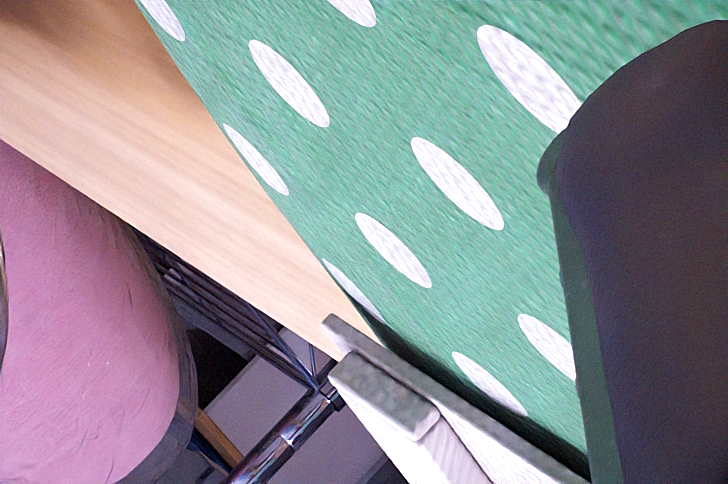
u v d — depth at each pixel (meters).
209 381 4.663
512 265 0.237
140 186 0.649
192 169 0.569
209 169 0.552
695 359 0.080
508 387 0.290
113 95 0.570
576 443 0.289
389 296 0.300
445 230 0.248
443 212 0.242
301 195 0.291
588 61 0.170
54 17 0.547
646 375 0.081
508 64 0.185
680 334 0.082
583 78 0.173
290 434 1.541
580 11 0.163
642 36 0.158
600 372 0.086
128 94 0.554
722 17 0.147
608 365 0.085
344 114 0.243
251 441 4.263
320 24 0.222
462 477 0.320
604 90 0.099
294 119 0.262
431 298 0.280
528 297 0.243
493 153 0.209
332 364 1.556
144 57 0.506
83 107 0.617
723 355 0.079
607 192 0.093
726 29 0.095
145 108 0.552
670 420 0.078
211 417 4.181
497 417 0.316
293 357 1.527
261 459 1.536
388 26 0.203
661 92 0.095
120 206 0.708
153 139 0.576
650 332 0.083
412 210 0.252
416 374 0.315
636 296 0.086
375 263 0.289
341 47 0.222
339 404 1.552
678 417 0.078
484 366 0.291
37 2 0.548
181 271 1.596
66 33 0.552
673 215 0.088
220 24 0.255
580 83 0.175
